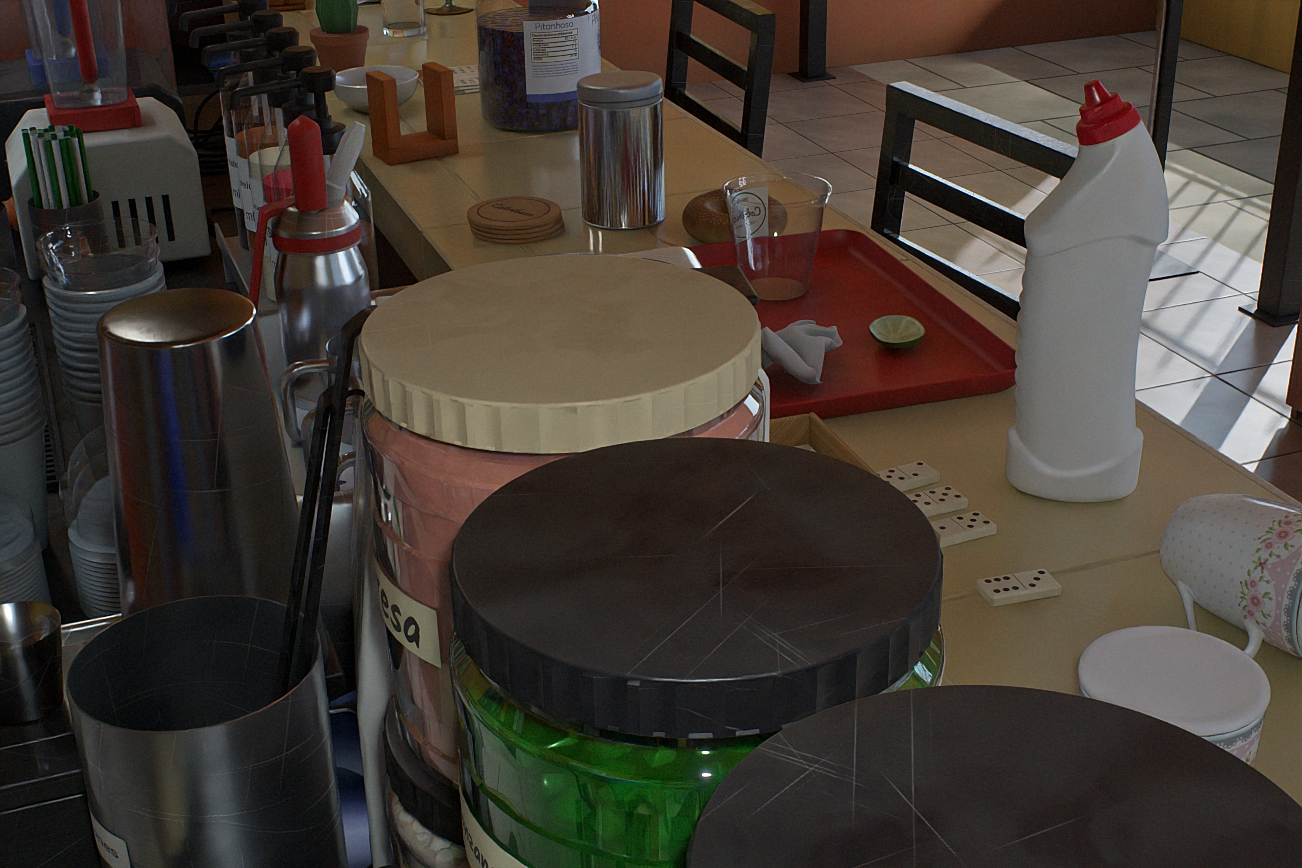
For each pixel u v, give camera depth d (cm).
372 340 60.7
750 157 192.8
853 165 555.4
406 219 178.3
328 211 142.4
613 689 42.8
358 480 92.1
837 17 666.0
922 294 150.5
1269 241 426.1
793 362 133.2
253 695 87.2
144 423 84.0
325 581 120.9
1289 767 90.6
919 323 142.9
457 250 166.5
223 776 76.0
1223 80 644.7
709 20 646.9
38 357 189.5
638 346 59.8
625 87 164.9
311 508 79.3
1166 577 108.4
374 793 86.7
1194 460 123.1
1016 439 117.8
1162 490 119.0
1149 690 77.6
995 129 187.6
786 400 133.1
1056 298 111.4
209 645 85.9
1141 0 714.0
